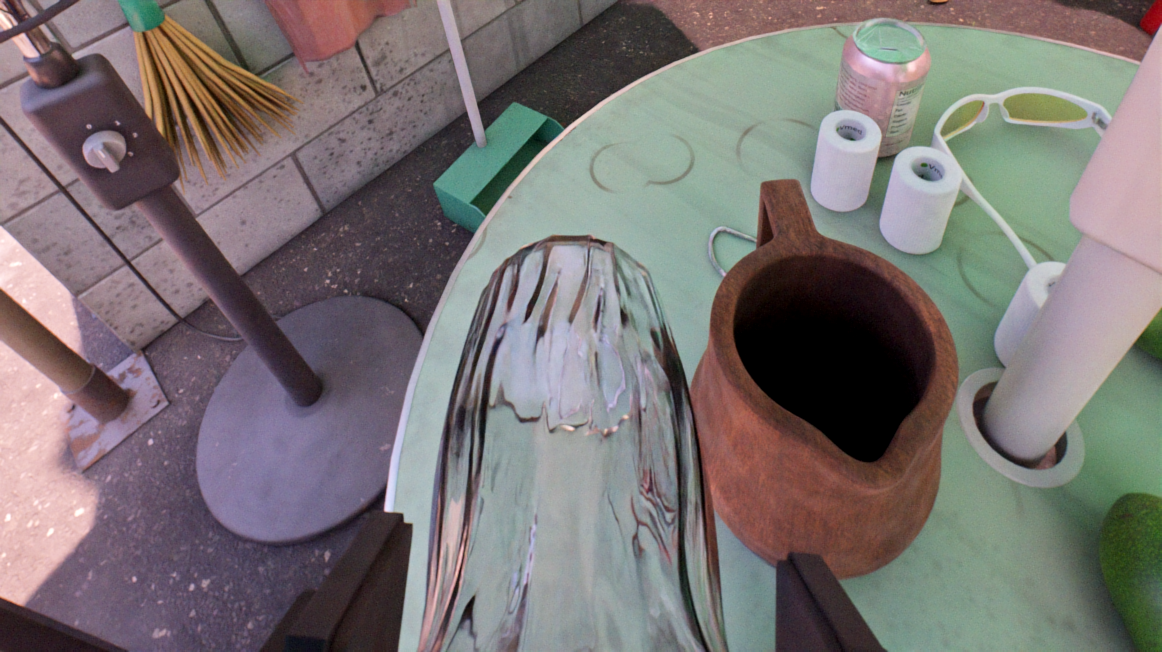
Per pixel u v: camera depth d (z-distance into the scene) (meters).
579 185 0.619
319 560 1.047
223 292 0.953
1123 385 0.450
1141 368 0.456
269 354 1.057
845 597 0.107
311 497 1.085
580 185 0.619
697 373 0.399
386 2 1.377
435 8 1.541
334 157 1.498
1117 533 0.358
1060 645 0.359
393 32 1.482
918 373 0.339
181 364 1.311
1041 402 0.387
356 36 1.346
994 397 0.430
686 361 0.490
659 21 1.948
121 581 1.052
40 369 1.117
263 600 1.016
